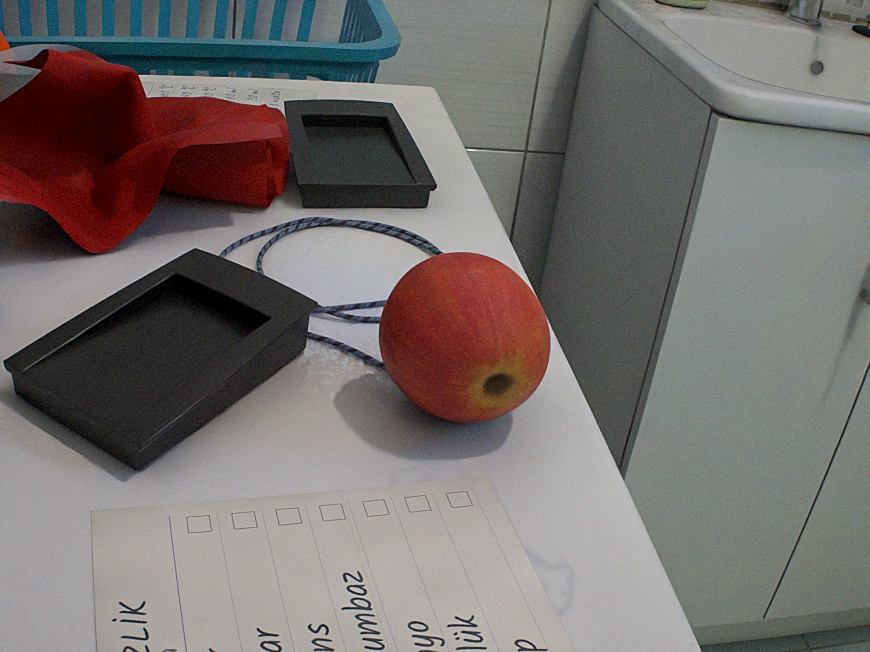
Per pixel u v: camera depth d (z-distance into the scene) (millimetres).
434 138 679
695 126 974
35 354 384
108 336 403
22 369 375
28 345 389
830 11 1319
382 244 536
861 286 1062
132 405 367
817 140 956
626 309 1152
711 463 1163
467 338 369
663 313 1053
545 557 349
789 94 925
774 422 1146
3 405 381
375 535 348
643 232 1105
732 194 973
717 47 1198
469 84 1300
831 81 1247
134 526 335
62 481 349
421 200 577
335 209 566
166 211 540
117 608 303
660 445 1133
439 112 725
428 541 348
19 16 1066
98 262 485
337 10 1220
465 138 1340
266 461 375
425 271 388
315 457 380
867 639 1467
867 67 1246
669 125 1035
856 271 1050
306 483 367
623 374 1158
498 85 1307
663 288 1051
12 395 387
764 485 1200
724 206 979
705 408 1115
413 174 579
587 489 383
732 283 1030
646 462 1143
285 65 841
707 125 951
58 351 389
